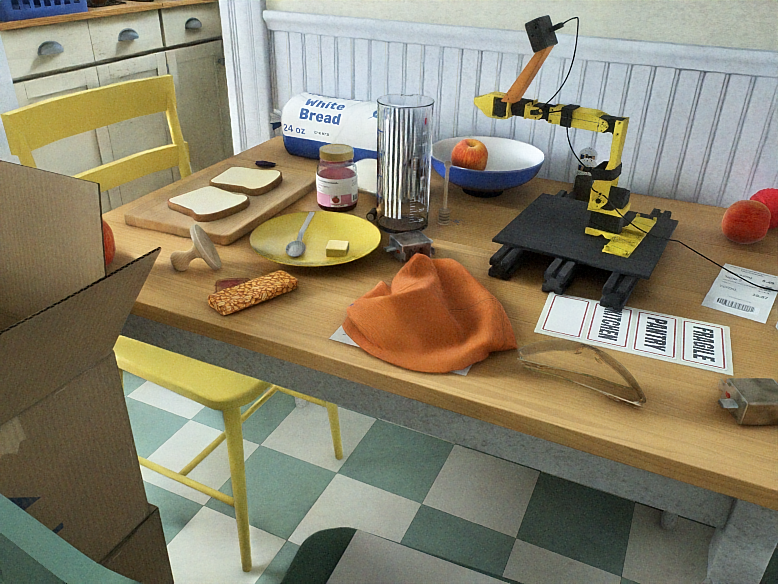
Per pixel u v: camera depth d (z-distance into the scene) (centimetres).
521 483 163.6
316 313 87.6
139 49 257.8
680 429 68.9
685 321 87.3
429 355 78.7
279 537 148.0
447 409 74.4
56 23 223.3
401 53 139.1
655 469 66.3
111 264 98.6
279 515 153.4
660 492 72.6
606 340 83.0
